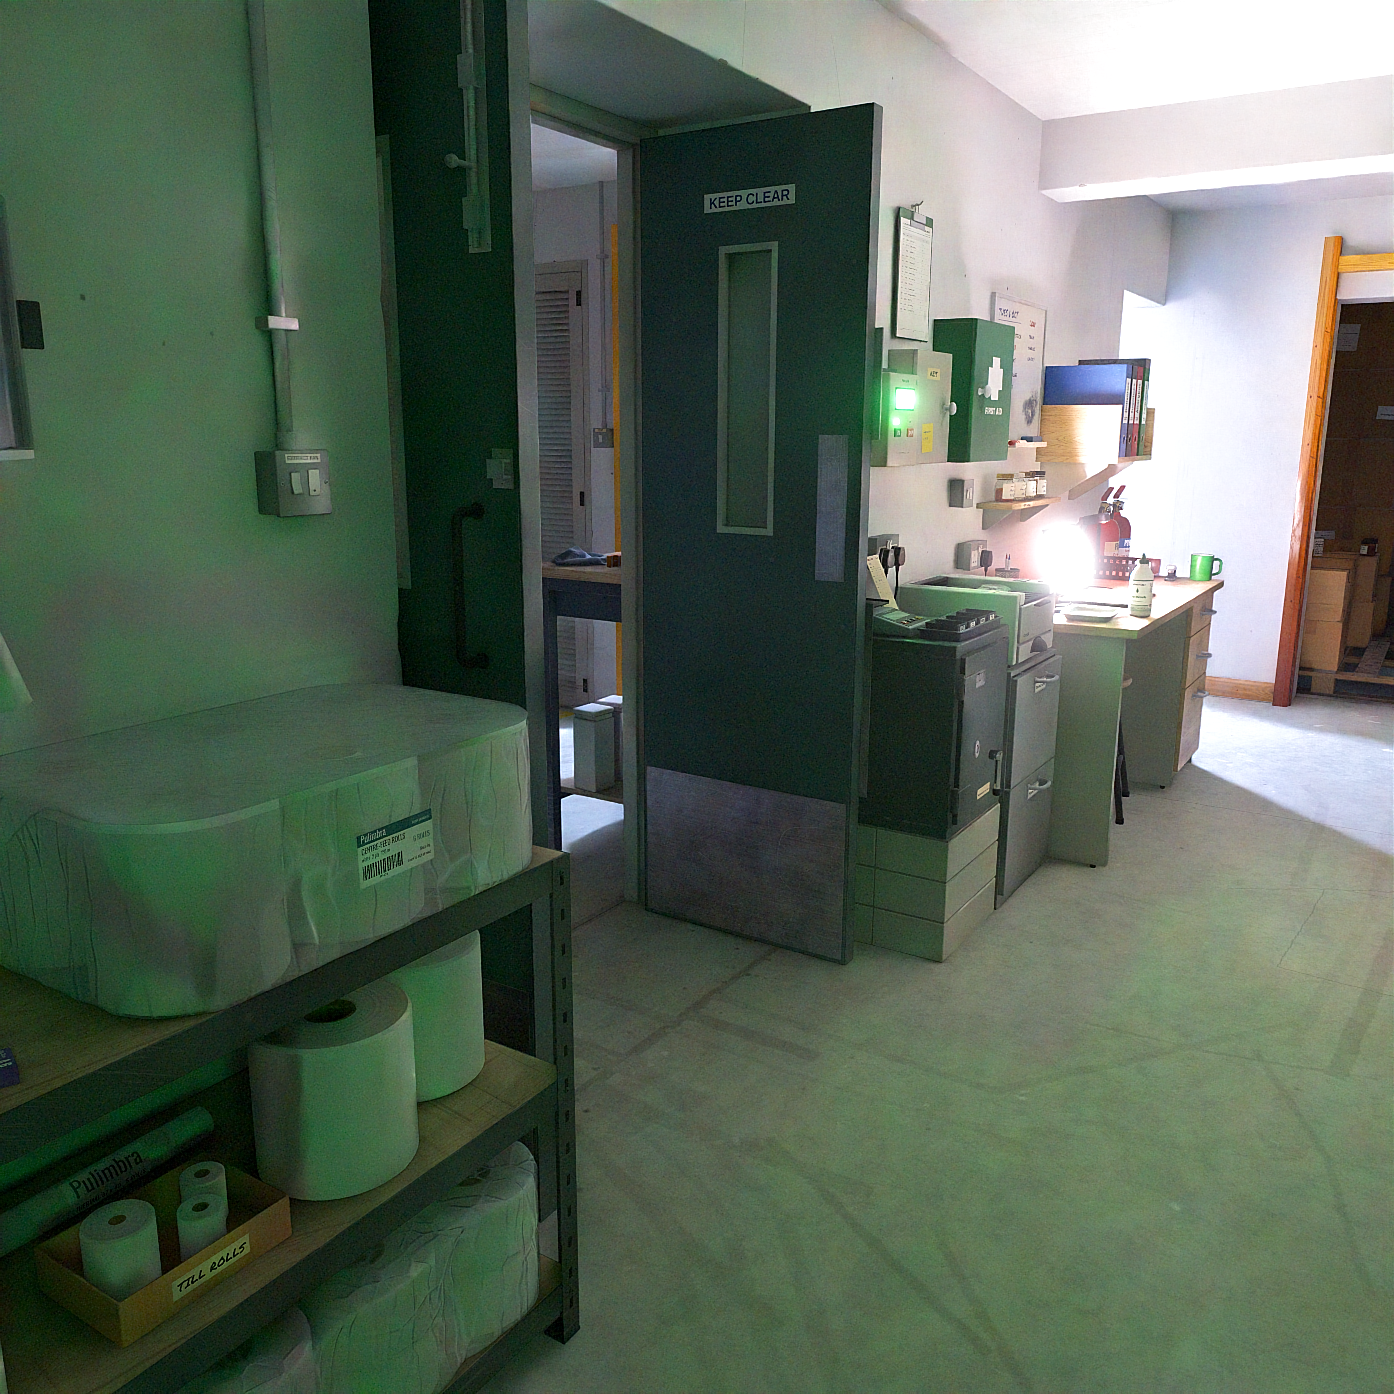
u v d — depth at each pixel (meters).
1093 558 4.753
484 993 1.927
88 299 1.343
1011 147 3.737
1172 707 4.307
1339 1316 1.773
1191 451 5.780
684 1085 2.388
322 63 1.566
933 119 3.216
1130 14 2.938
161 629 1.469
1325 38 3.110
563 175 4.844
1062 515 4.703
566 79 2.464
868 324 2.583
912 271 3.182
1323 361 5.344
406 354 1.765
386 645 1.785
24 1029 1.110
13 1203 1.361
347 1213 1.346
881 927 3.012
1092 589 4.083
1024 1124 2.259
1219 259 5.563
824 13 2.654
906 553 3.422
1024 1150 2.178
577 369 5.216
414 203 1.704
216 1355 1.188
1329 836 3.874
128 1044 1.084
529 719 1.777
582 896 3.348
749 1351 1.700
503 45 1.575
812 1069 2.450
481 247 1.653
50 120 1.285
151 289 1.405
